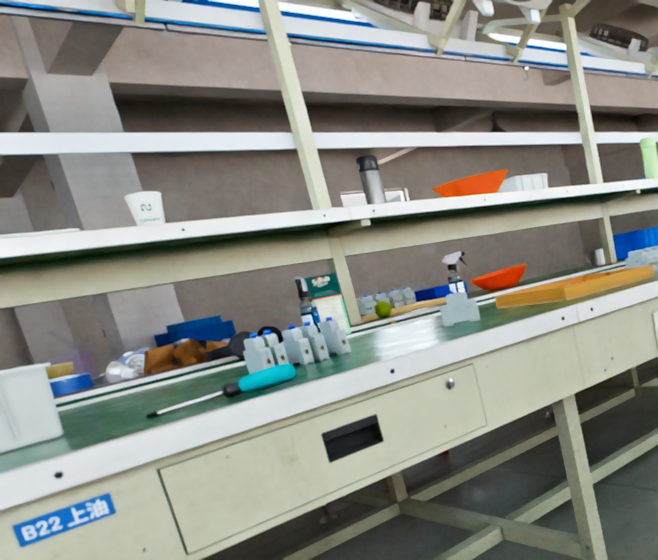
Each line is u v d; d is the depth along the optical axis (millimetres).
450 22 2166
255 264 1748
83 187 5074
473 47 2358
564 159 16578
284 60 1809
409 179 13181
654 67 3107
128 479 741
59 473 677
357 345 1370
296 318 11445
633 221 15829
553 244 16292
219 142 1720
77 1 1495
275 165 11185
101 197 5160
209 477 803
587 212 2761
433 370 1053
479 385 1123
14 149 1412
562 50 3593
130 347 5301
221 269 1685
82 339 9170
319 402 889
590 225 16747
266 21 1791
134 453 729
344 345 1227
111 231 1335
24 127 5952
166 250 1592
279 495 866
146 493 754
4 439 804
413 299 2664
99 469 705
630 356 1442
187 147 1663
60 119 4969
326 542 1893
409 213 1869
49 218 8903
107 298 5190
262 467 850
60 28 4402
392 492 2079
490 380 1142
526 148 15615
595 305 1324
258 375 904
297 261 1834
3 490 646
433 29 2397
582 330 1324
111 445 713
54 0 1464
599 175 2821
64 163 4986
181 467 780
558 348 1271
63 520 696
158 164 9877
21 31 4801
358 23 2679
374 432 987
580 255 17046
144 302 5376
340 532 1925
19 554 670
